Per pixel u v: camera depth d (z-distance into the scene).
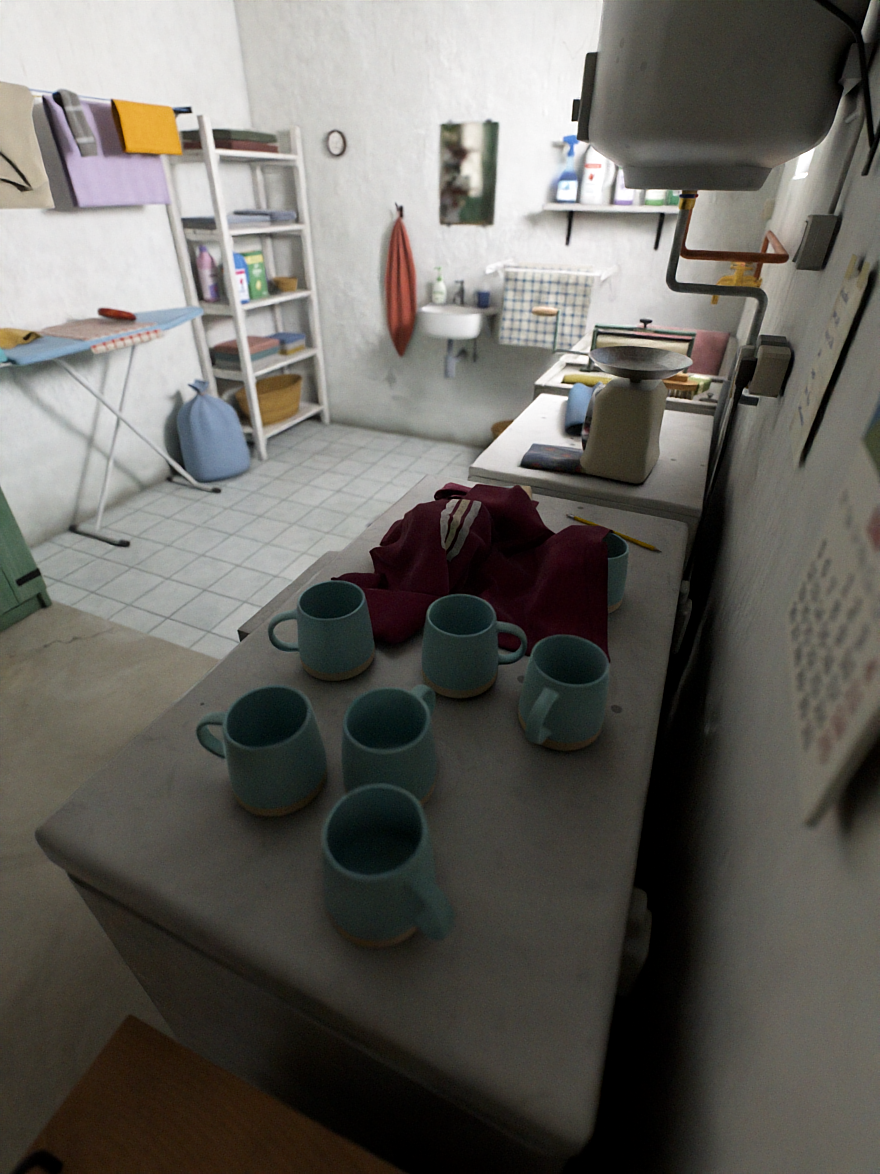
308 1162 0.400
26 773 1.592
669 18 0.839
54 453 2.586
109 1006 1.141
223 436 3.069
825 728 0.316
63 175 2.348
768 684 0.545
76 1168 0.428
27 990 1.162
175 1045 0.487
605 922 0.480
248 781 0.529
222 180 3.071
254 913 0.484
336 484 3.150
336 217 3.229
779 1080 0.308
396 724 0.607
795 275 1.102
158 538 2.657
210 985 0.559
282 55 2.916
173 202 2.782
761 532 0.783
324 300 3.518
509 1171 0.470
